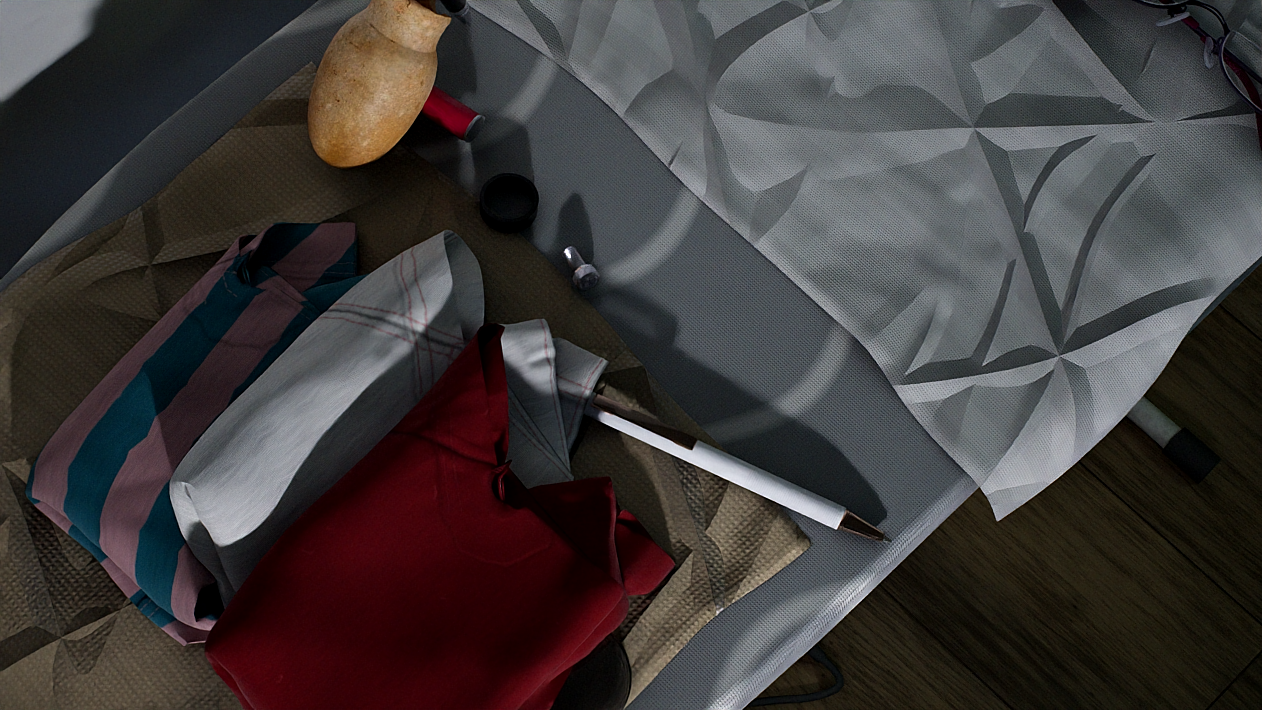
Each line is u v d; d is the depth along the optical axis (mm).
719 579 848
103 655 825
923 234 912
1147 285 904
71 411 864
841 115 934
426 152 919
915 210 917
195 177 900
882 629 1785
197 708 818
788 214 913
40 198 1023
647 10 951
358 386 835
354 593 801
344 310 853
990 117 937
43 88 962
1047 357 890
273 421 817
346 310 853
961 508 1831
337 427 830
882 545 857
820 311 897
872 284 901
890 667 1772
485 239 903
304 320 862
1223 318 1913
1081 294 903
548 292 895
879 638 1782
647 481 863
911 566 1808
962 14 957
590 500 829
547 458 848
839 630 1783
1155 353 902
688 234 909
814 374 885
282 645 785
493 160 919
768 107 934
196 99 926
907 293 900
